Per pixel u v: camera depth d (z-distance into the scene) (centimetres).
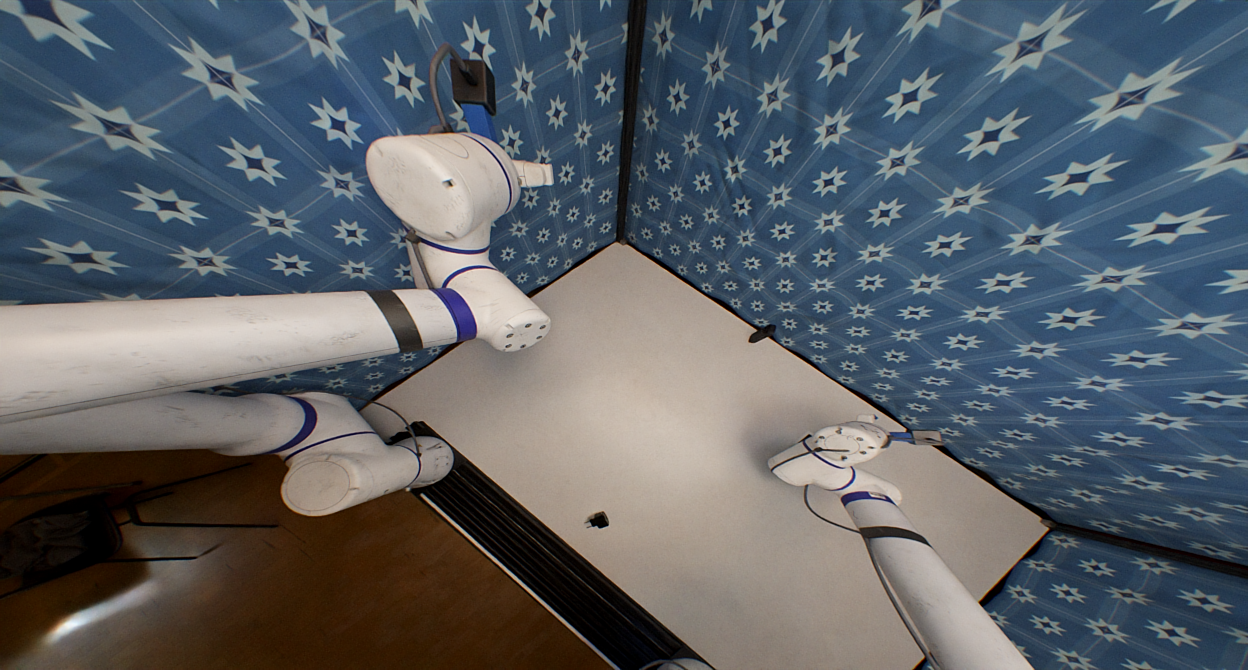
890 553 43.6
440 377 87.8
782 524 79.1
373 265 51.2
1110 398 46.5
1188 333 35.2
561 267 90.8
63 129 24.3
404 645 139.7
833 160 43.3
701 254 79.6
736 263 73.5
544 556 74.7
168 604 143.7
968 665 30.7
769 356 88.6
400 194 26.1
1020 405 57.4
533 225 67.4
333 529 150.3
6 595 85.6
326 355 23.4
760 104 43.4
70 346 15.0
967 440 74.1
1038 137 30.5
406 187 25.4
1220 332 33.5
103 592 144.9
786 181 49.9
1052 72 27.5
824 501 80.2
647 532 78.8
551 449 83.4
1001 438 66.0
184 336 17.5
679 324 90.8
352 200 41.5
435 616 142.1
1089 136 28.7
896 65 32.5
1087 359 43.6
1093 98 26.9
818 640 73.6
